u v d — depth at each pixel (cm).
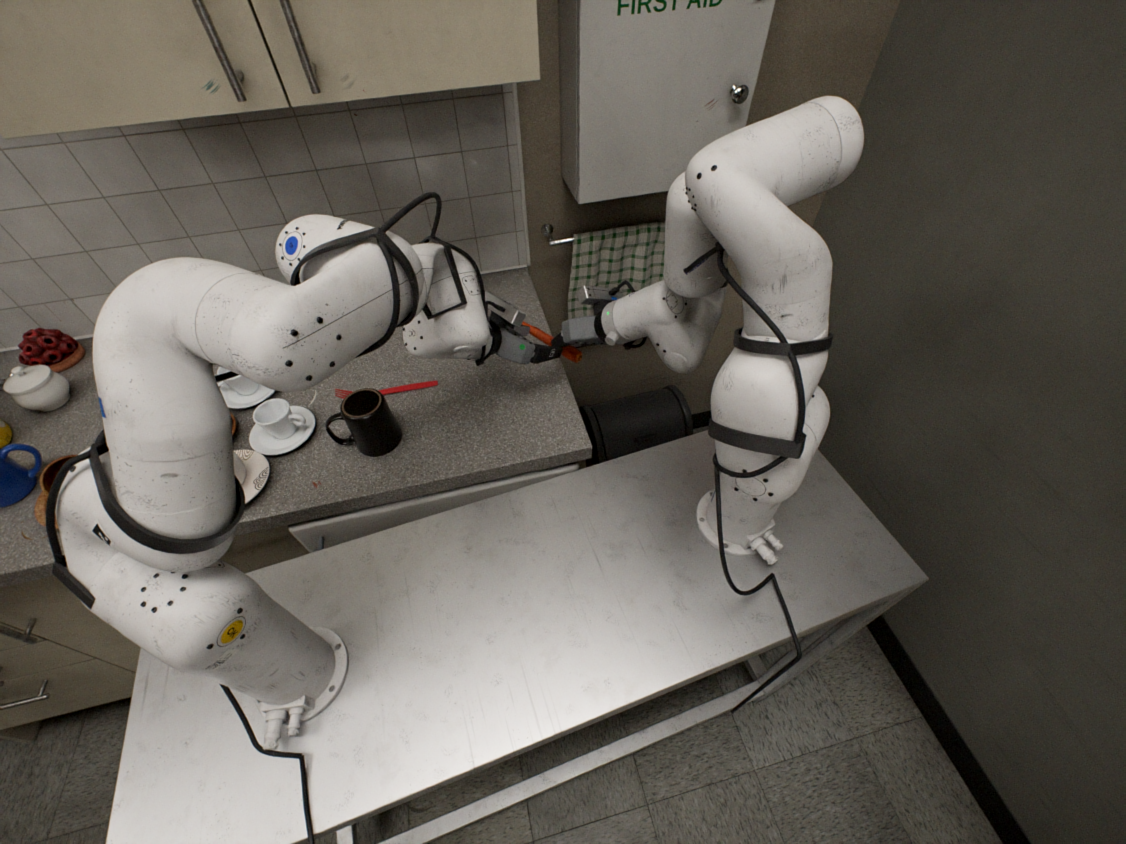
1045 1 82.4
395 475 90.2
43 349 107.7
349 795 61.7
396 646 72.8
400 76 70.5
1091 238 82.8
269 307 37.1
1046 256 89.6
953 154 102.0
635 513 85.7
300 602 77.3
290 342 37.9
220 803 61.5
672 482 89.5
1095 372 86.0
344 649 71.8
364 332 44.3
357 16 64.6
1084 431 89.3
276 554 101.8
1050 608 101.3
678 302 77.5
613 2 82.3
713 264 64.3
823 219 141.0
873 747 137.2
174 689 69.9
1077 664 98.4
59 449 96.0
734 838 125.7
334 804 61.2
